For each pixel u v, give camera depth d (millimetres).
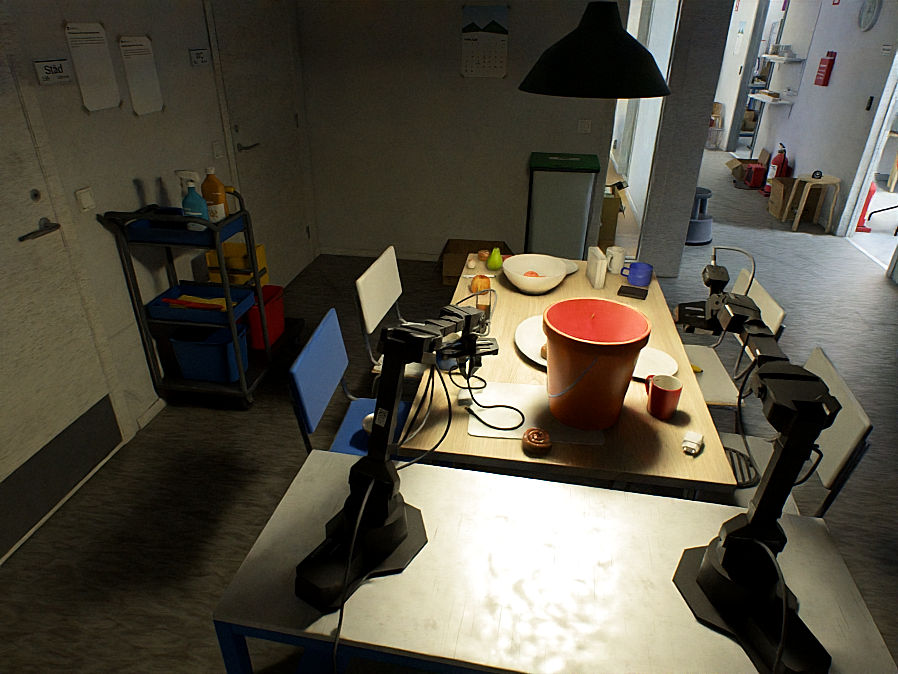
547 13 3746
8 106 1903
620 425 1543
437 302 3964
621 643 1021
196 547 2107
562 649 1010
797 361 3318
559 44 1312
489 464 1437
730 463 1840
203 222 2264
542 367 1798
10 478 2027
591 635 1034
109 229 2414
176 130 2796
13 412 2018
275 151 3814
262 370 2873
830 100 5637
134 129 2511
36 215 2044
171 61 2717
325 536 1225
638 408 1612
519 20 3789
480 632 1036
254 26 3415
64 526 2187
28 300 2040
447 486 1361
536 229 3951
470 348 1504
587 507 1307
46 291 2113
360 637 1026
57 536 2145
